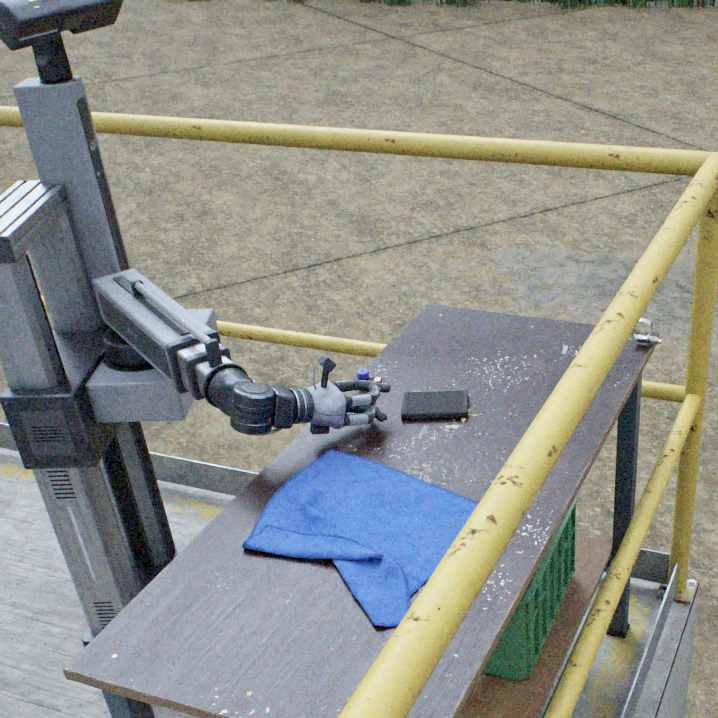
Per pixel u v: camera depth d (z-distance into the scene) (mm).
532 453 1099
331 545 1487
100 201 2039
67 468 2056
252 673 1296
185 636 1359
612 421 1776
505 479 1058
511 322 2119
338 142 2216
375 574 1440
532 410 1814
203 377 1708
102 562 2199
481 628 1346
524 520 1541
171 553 2561
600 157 2021
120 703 1359
